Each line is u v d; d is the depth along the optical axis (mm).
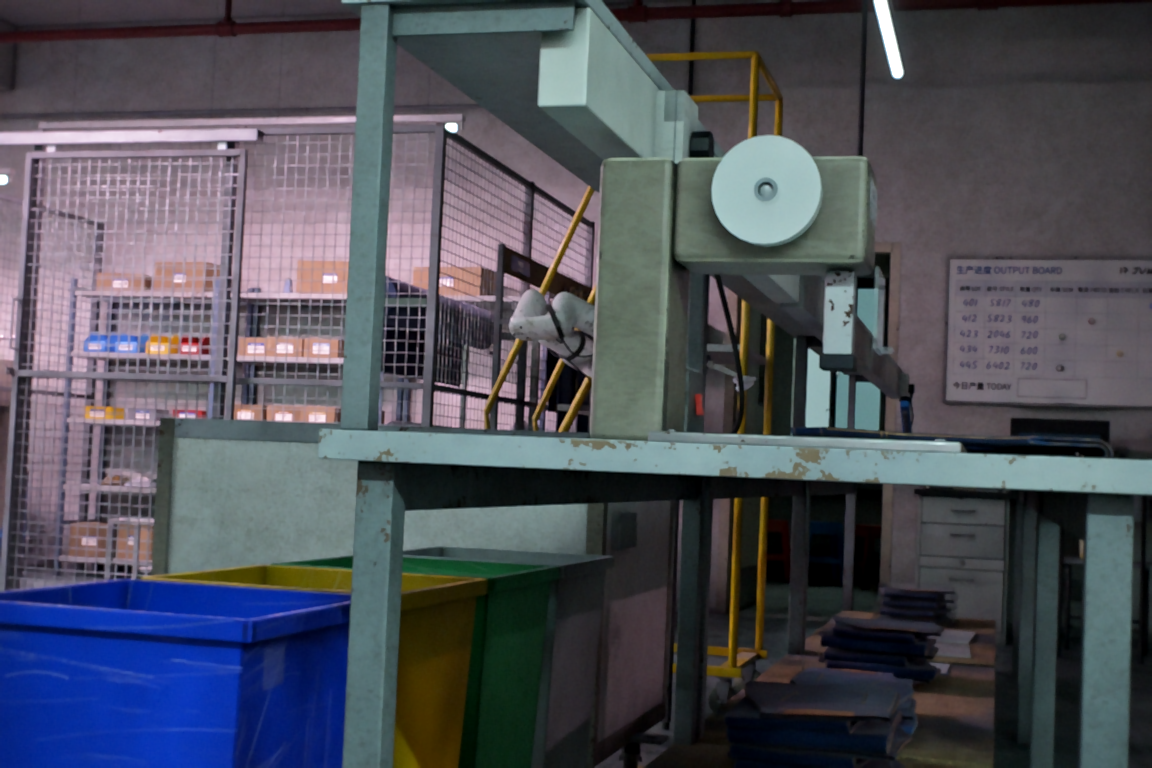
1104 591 1381
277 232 9631
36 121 10135
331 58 9606
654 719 3826
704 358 3295
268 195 9662
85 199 10004
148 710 1644
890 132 8675
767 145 1575
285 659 1712
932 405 8524
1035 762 2997
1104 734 1374
